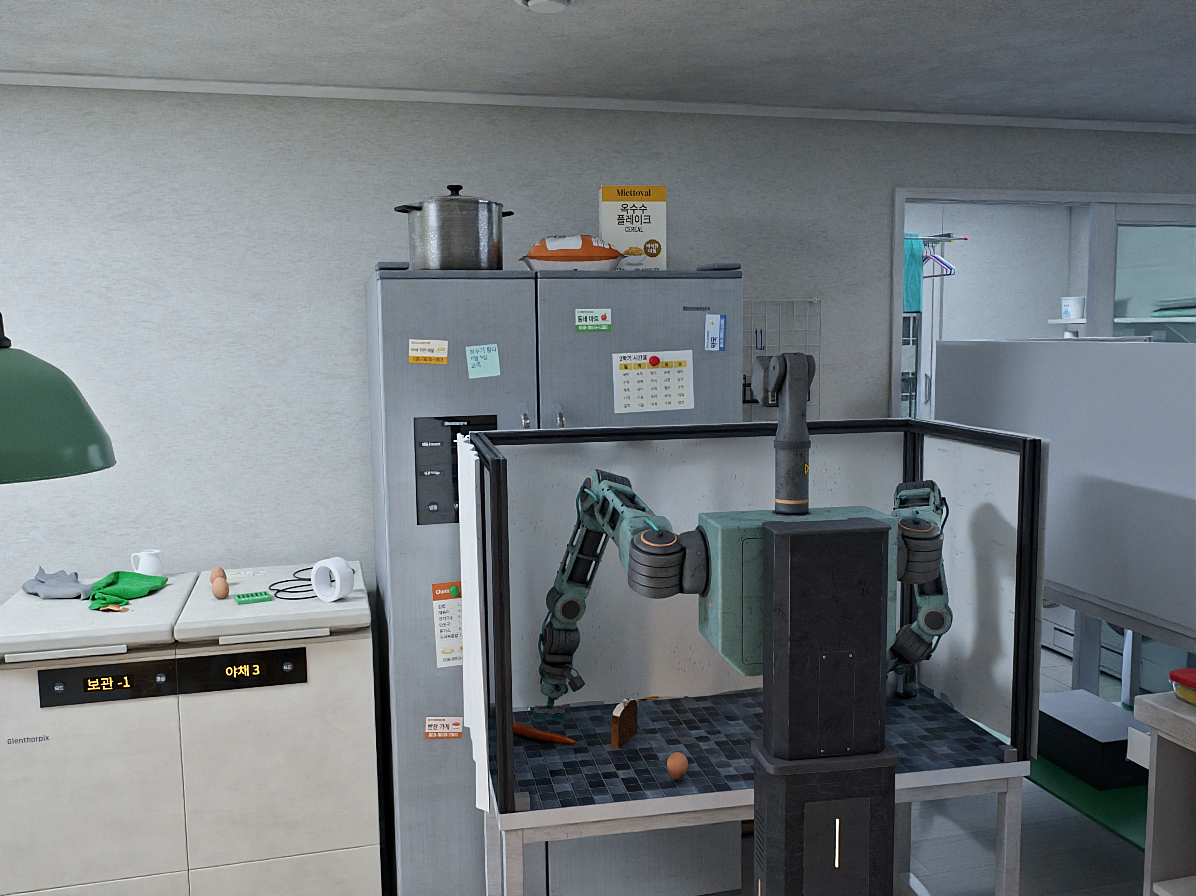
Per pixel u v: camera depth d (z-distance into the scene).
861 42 2.631
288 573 2.951
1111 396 2.725
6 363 0.945
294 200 3.042
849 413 3.574
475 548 1.956
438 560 2.502
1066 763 3.235
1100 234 3.758
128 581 2.760
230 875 2.551
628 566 1.871
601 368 2.556
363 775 2.610
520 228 3.220
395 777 2.540
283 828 2.573
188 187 2.966
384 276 2.401
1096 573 2.805
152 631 2.418
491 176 3.181
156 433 3.011
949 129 3.560
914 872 3.095
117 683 2.434
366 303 3.018
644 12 2.356
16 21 2.360
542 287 2.498
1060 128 3.670
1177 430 2.518
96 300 2.935
